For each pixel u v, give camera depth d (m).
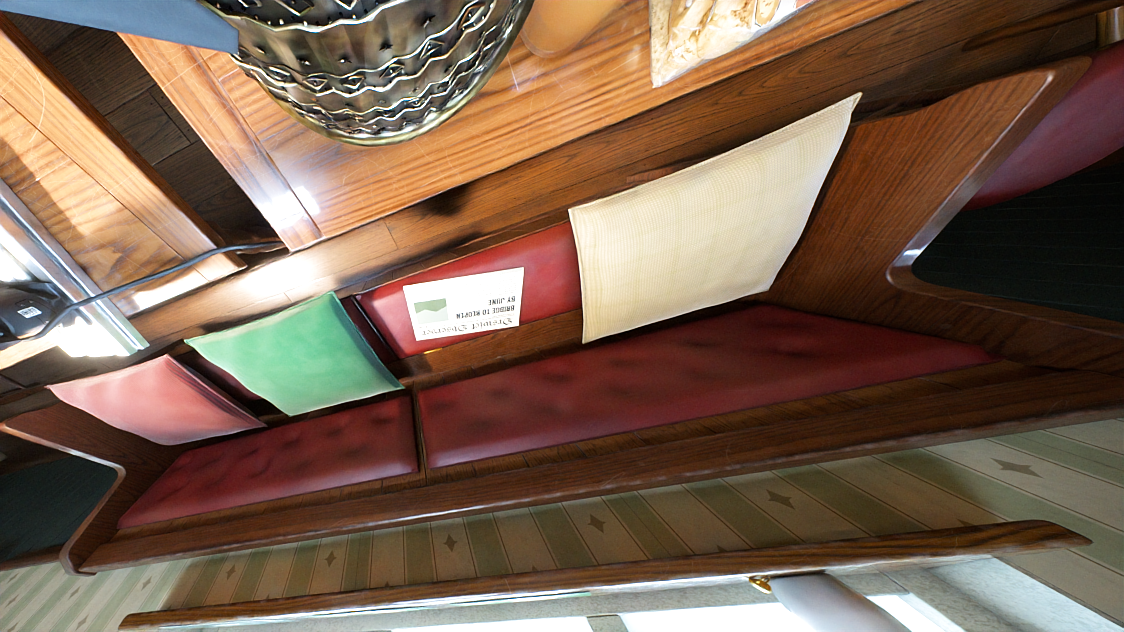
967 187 0.367
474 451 0.536
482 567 0.435
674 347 0.589
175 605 0.556
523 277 0.618
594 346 0.686
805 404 0.430
